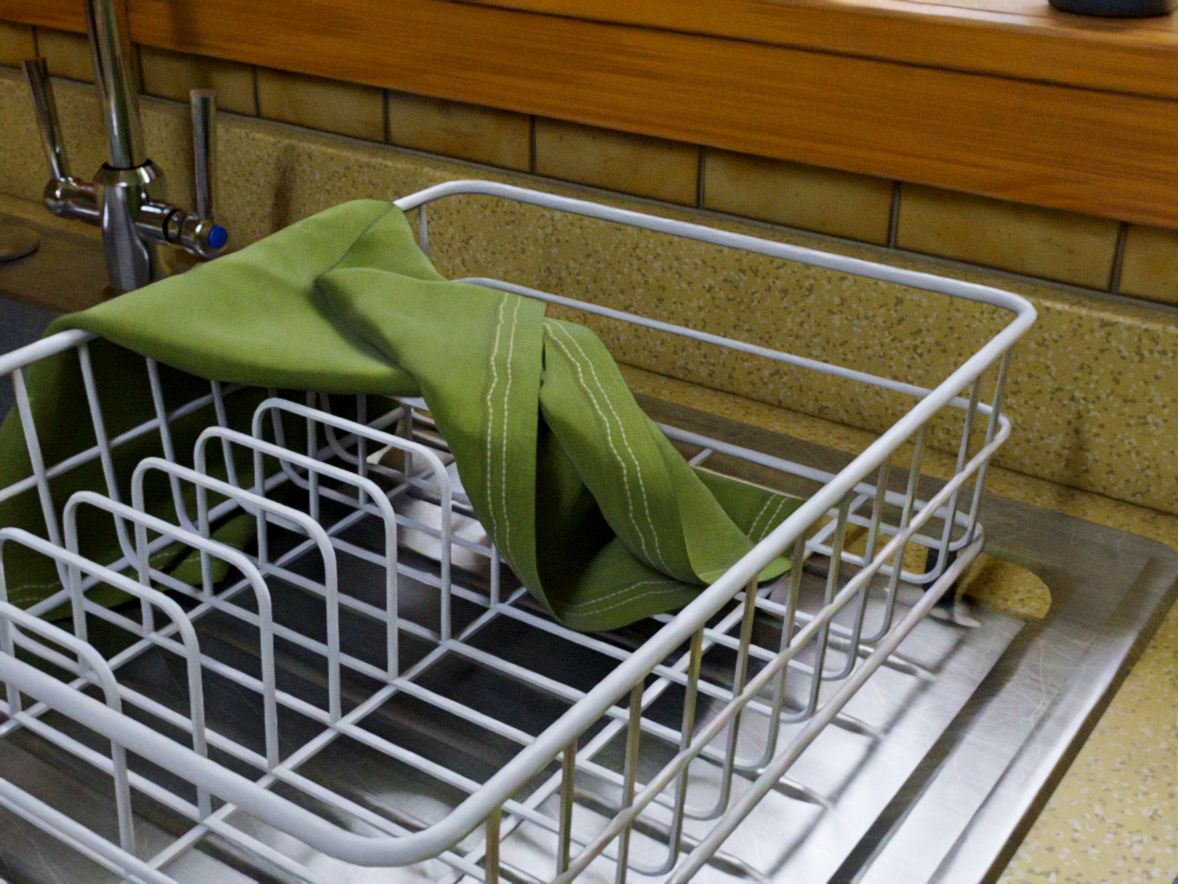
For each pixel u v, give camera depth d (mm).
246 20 923
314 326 621
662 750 549
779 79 730
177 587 603
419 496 717
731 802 524
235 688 584
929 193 725
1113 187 657
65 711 368
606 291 832
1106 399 688
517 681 587
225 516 663
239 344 583
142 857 500
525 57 812
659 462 571
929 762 538
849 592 500
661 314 816
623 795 404
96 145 1042
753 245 660
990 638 612
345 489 726
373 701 538
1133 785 525
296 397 686
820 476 680
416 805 523
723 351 802
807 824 514
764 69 733
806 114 729
